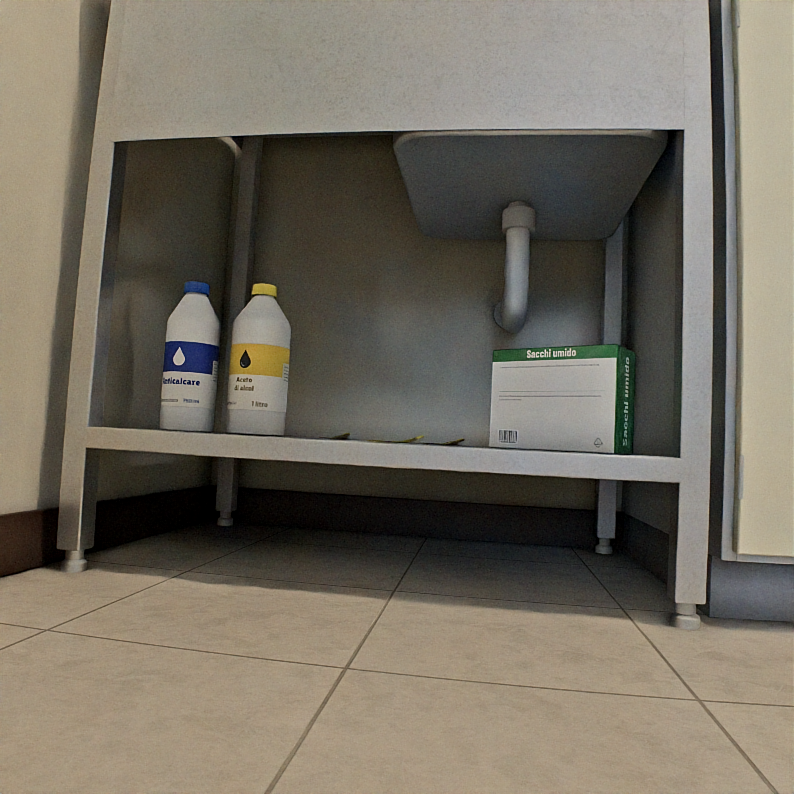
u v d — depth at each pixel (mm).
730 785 368
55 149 852
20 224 796
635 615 767
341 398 1385
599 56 757
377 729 431
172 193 1185
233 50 829
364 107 796
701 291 735
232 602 738
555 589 895
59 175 865
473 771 379
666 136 806
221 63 830
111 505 1011
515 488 1317
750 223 731
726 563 768
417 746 409
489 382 1341
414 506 1333
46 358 860
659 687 530
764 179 732
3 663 498
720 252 773
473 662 577
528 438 847
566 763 393
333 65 807
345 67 804
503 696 500
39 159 822
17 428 809
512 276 1029
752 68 743
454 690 508
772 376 715
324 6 815
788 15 741
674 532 732
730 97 764
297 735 415
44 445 863
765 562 721
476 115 774
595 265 1326
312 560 1020
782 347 716
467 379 1348
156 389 1163
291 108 810
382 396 1372
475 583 912
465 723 447
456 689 511
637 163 870
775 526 703
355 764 381
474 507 1314
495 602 806
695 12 759
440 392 1354
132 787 338
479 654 601
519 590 880
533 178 944
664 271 1029
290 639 616
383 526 1339
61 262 881
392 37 798
